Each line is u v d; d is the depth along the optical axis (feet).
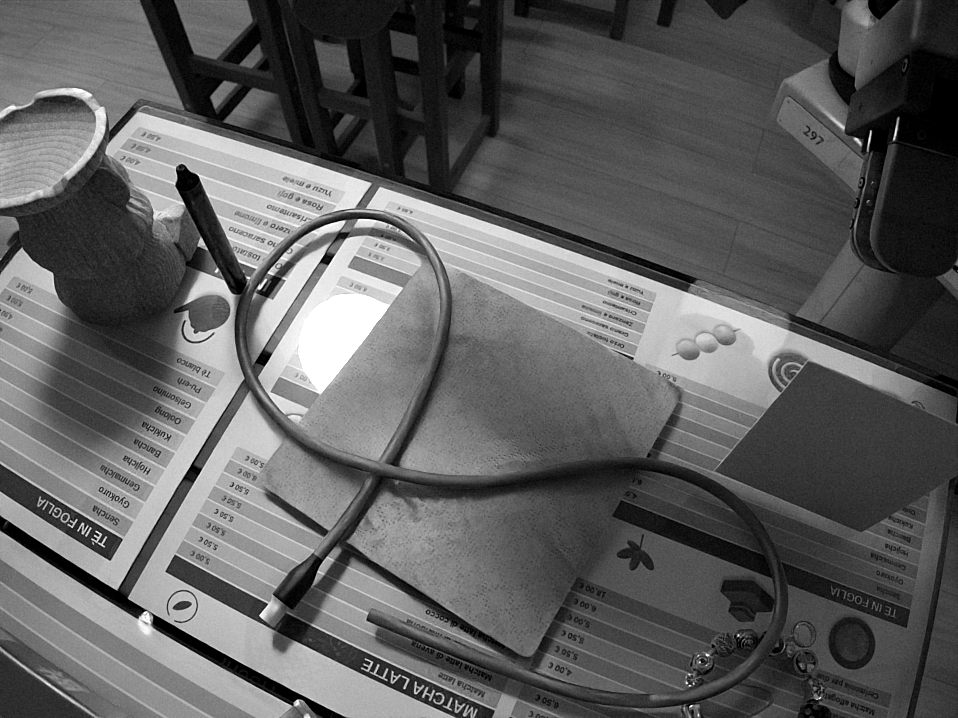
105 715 0.632
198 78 5.563
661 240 5.745
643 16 7.163
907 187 0.841
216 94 6.633
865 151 0.965
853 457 0.970
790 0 7.405
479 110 6.455
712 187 6.019
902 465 0.929
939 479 0.915
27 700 0.618
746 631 1.052
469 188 6.006
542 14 7.158
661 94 6.573
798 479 1.096
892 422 0.860
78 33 7.245
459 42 5.533
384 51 4.289
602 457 1.223
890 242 0.865
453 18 5.719
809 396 0.903
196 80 5.418
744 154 6.212
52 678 0.650
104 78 6.830
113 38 7.156
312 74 4.995
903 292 3.117
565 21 7.102
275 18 4.677
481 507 1.183
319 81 5.125
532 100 6.518
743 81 6.691
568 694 1.026
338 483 1.204
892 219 0.859
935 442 0.848
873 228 0.879
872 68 0.919
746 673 0.998
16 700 0.617
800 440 0.999
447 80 5.533
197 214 1.164
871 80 0.923
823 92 2.758
